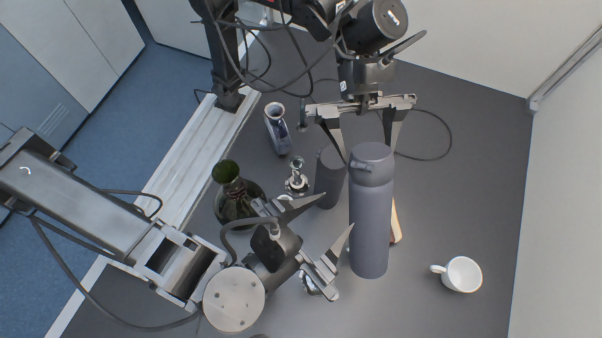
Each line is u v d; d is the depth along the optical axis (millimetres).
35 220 450
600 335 513
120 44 2000
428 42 998
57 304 1555
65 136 1844
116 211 379
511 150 951
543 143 891
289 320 745
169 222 799
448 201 878
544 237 740
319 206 855
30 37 1492
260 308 327
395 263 805
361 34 435
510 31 872
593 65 794
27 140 377
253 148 938
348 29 455
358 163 455
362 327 742
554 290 648
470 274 754
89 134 1966
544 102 968
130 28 2033
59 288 1586
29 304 1552
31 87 1572
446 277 730
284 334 733
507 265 807
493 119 997
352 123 982
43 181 371
